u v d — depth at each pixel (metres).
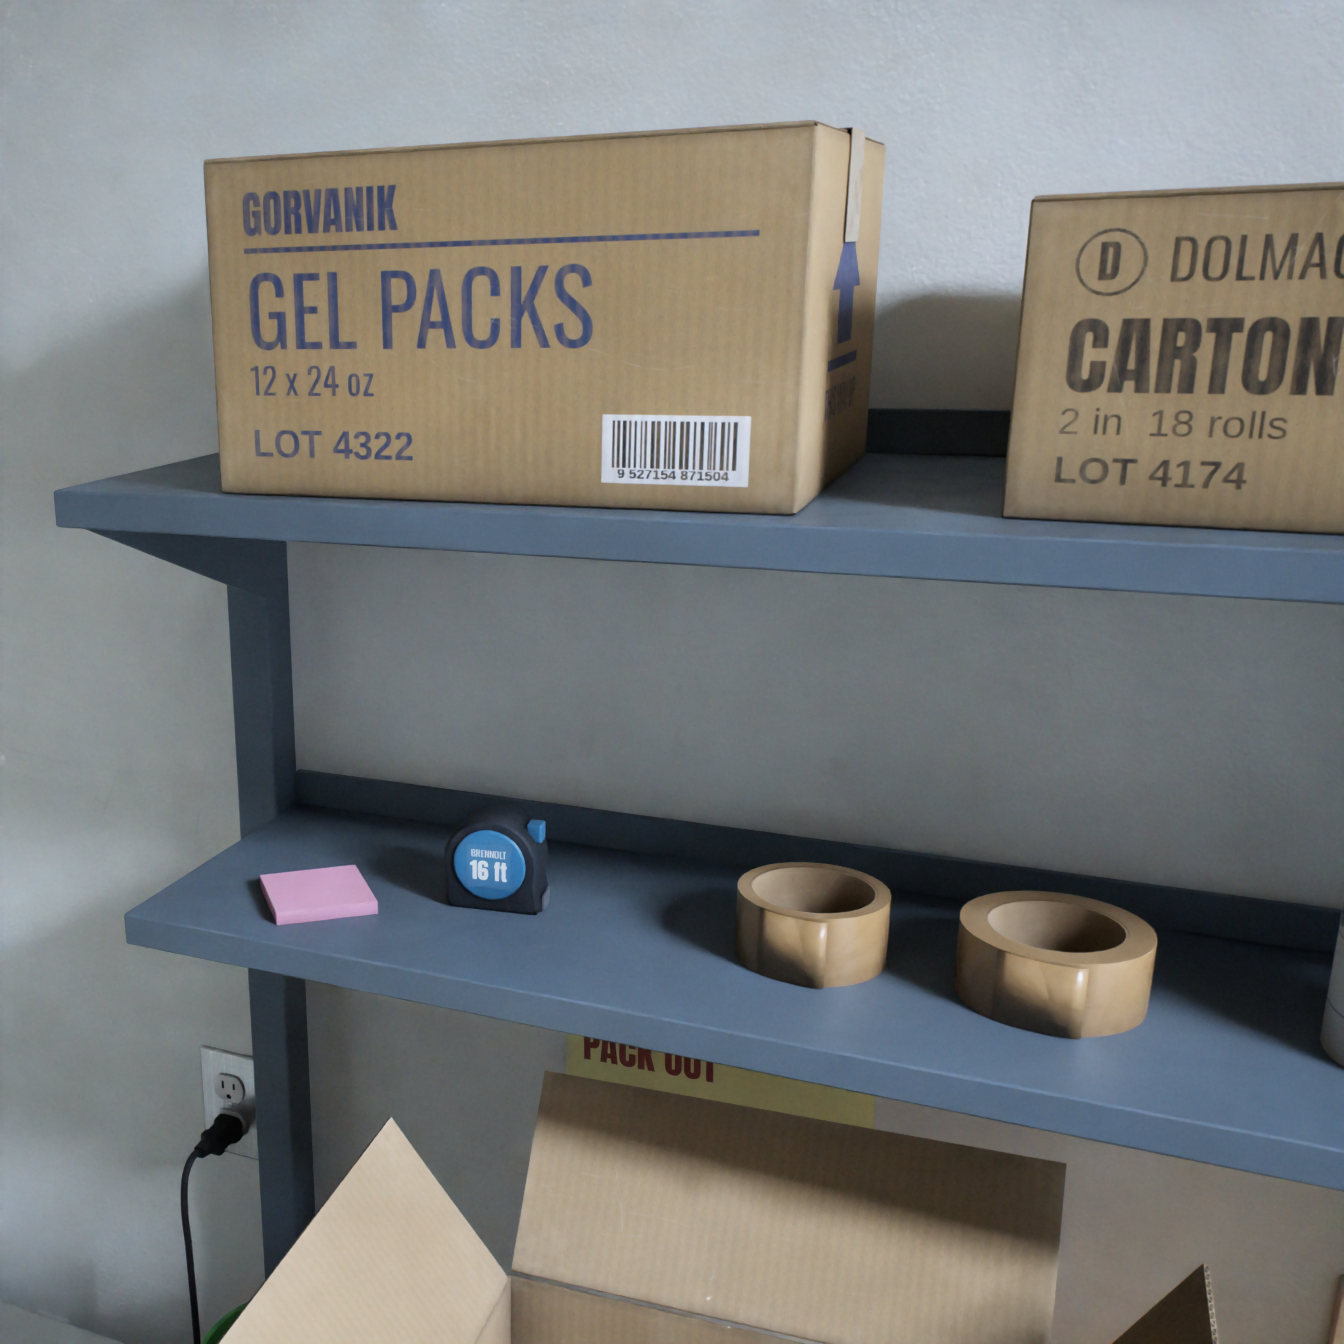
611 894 1.179
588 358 0.872
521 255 0.872
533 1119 1.410
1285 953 1.047
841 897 1.086
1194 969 1.029
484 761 1.330
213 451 1.367
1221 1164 0.854
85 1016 1.634
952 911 1.129
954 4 1.012
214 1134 1.537
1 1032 1.700
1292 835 1.059
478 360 0.900
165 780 1.496
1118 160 0.995
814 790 1.204
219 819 1.479
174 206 1.316
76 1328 1.637
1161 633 1.061
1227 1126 0.849
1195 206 0.739
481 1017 1.405
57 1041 1.664
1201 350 0.755
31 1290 1.799
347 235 0.912
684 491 0.870
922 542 0.797
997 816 1.146
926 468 1.008
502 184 0.865
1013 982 0.955
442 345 0.907
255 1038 1.457
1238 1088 0.885
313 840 1.308
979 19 1.008
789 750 1.204
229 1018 1.543
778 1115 1.106
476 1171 1.457
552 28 1.133
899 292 1.076
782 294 0.818
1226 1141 0.850
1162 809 1.092
